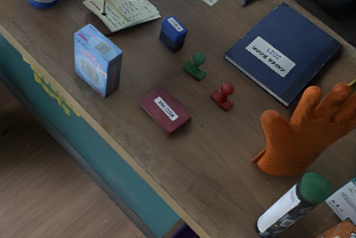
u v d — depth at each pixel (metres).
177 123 0.868
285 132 0.745
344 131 0.738
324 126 0.721
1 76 1.743
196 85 0.945
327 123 0.714
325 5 2.332
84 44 0.802
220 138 0.888
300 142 0.768
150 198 1.325
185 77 0.951
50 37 0.940
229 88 0.880
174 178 0.825
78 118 1.376
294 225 0.821
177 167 0.838
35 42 0.926
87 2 0.967
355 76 1.046
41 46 0.923
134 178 1.325
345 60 1.067
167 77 0.942
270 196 0.842
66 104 1.382
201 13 1.059
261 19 1.086
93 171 1.585
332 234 0.699
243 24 1.066
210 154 0.865
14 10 0.959
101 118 0.862
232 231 0.792
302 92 0.990
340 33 2.295
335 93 0.653
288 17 1.084
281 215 0.701
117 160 1.341
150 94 0.892
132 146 0.843
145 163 0.830
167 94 0.900
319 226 0.829
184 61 0.973
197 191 0.820
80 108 0.878
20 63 1.478
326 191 0.628
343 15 2.306
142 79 0.928
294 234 0.811
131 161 0.844
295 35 1.057
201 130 0.890
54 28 0.954
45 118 1.640
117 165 1.368
